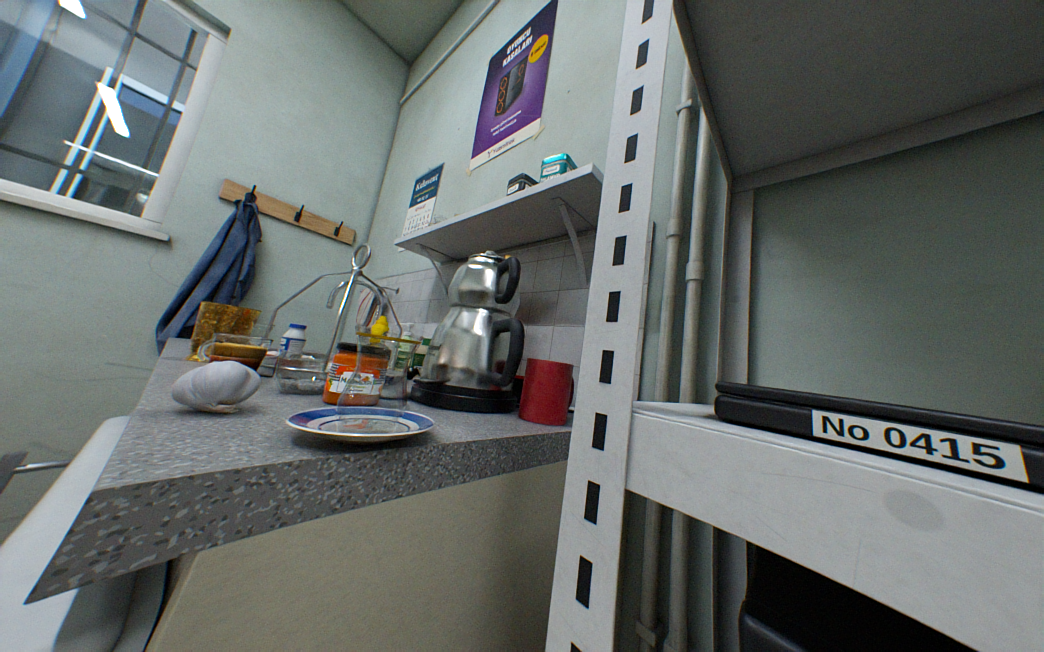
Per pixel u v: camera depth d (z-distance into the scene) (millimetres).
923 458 131
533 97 1136
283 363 731
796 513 120
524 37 1280
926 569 102
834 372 452
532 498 379
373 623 243
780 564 180
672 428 154
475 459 313
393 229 1782
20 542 237
